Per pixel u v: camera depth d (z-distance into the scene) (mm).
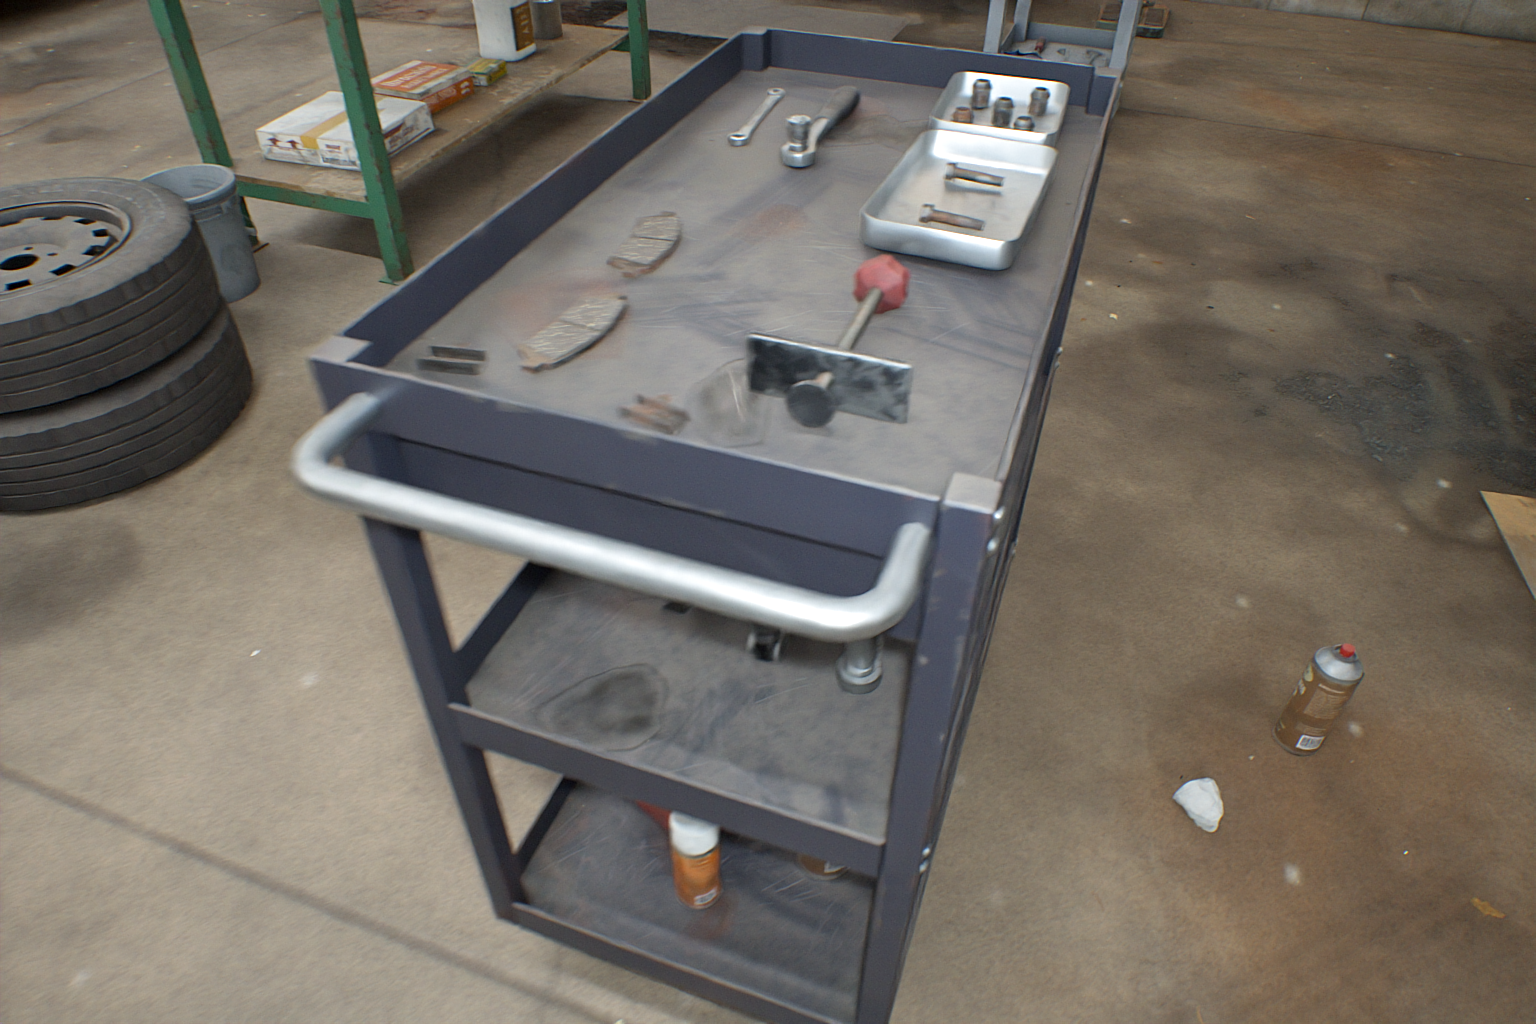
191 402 1886
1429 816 1371
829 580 642
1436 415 2104
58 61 3863
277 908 1259
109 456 1800
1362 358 2272
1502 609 1673
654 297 787
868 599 505
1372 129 3396
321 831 1343
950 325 758
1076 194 944
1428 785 1410
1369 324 2389
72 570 1715
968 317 768
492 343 734
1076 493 1896
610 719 897
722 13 4343
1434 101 3634
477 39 3320
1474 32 4318
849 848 773
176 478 1907
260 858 1311
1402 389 2177
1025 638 1618
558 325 739
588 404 676
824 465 628
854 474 621
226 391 1974
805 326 755
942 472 624
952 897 1281
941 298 790
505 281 805
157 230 1827
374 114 2247
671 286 800
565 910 1115
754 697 917
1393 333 2359
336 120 2535
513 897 1075
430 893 1278
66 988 1176
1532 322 2410
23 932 1227
